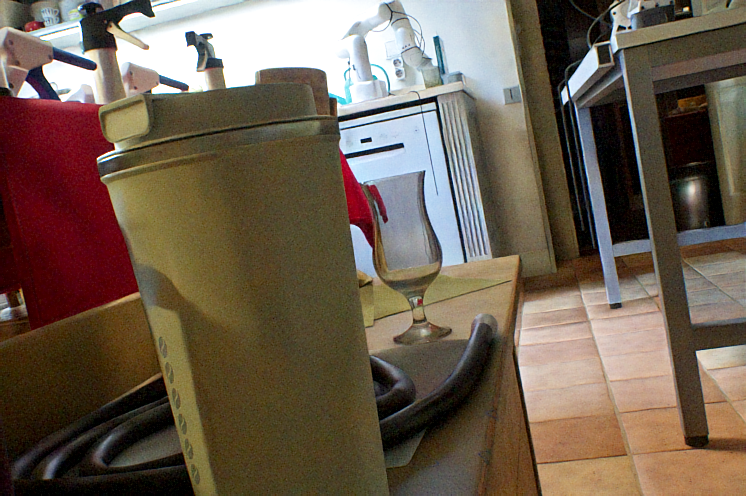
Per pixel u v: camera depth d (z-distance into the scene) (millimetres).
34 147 804
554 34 5905
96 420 495
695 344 1343
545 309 2748
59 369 556
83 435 450
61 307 808
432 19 3471
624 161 5433
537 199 3476
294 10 3603
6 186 759
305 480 258
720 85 3337
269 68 1275
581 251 3994
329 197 266
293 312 253
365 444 274
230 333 249
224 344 250
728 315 2200
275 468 256
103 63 1234
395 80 3544
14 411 500
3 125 768
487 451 350
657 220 1328
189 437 267
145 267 261
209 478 265
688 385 1354
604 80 1623
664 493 1215
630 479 1286
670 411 1553
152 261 257
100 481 328
